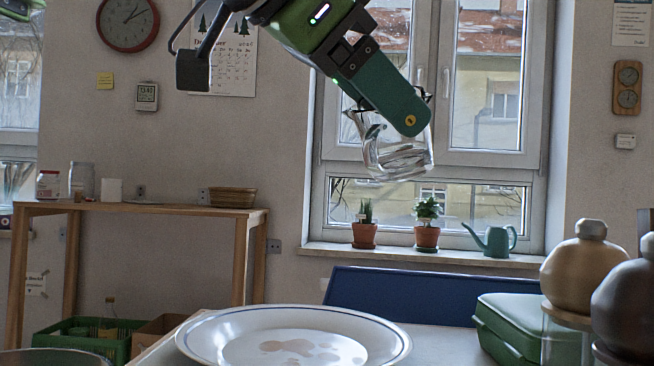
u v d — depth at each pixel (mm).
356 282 795
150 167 2283
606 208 2136
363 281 796
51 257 2310
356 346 596
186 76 362
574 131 2150
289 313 679
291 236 2232
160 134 2282
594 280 291
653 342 210
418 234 2257
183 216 2269
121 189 2143
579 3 2156
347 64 341
